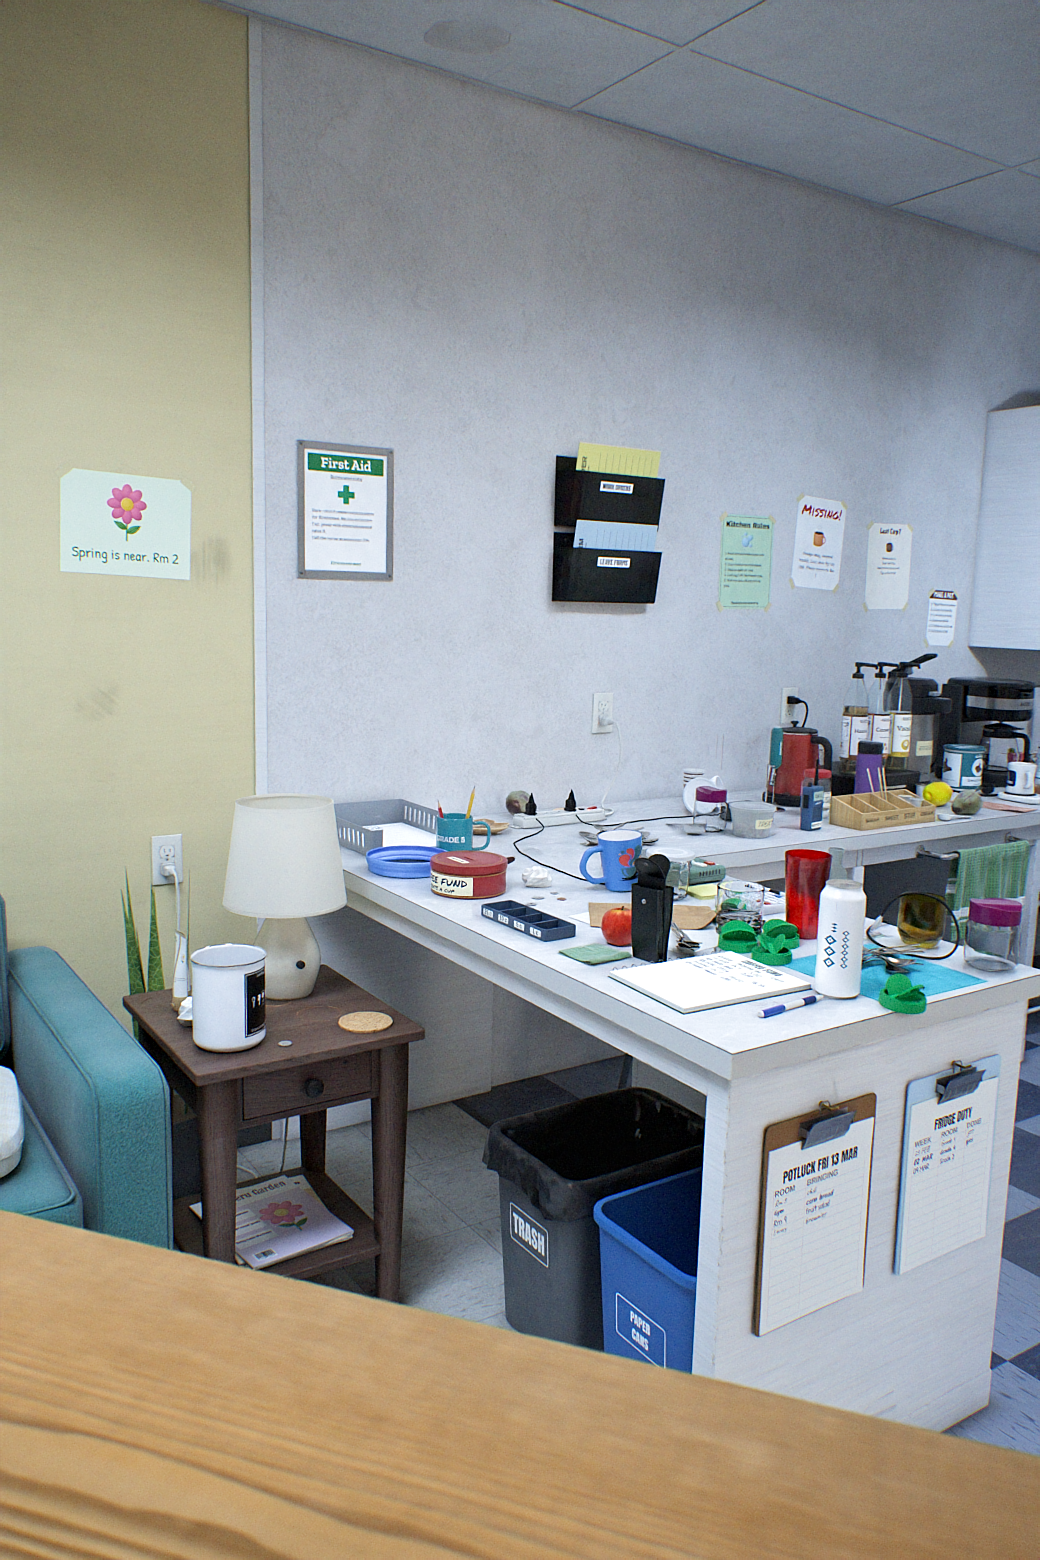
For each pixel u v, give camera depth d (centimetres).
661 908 188.7
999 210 367.3
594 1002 178.7
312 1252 220.5
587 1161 235.3
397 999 309.5
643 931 191.1
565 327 310.4
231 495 268.1
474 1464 52.8
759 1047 156.7
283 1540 48.2
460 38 263.2
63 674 253.8
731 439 347.5
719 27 254.4
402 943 307.8
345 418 280.5
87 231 243.5
